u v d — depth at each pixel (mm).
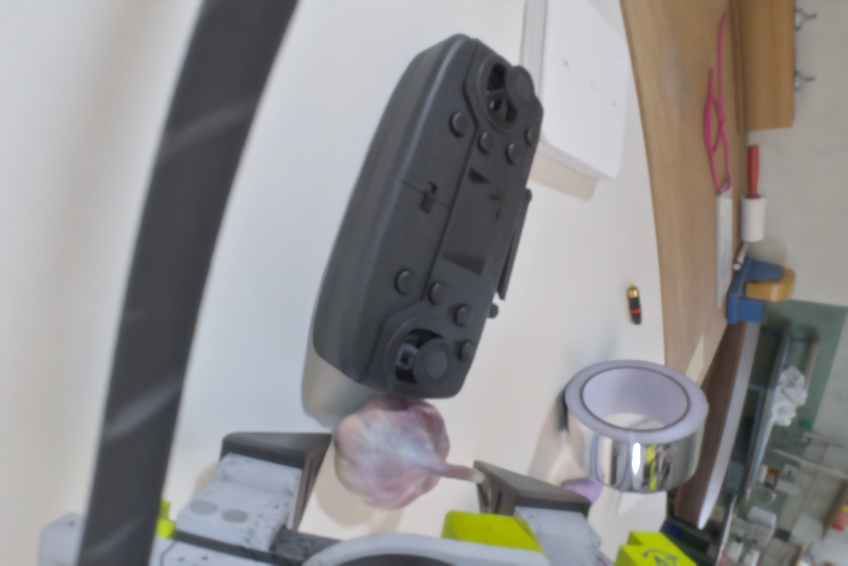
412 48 167
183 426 129
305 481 112
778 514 2868
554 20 199
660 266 455
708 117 512
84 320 105
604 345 342
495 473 137
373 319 137
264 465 101
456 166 152
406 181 137
